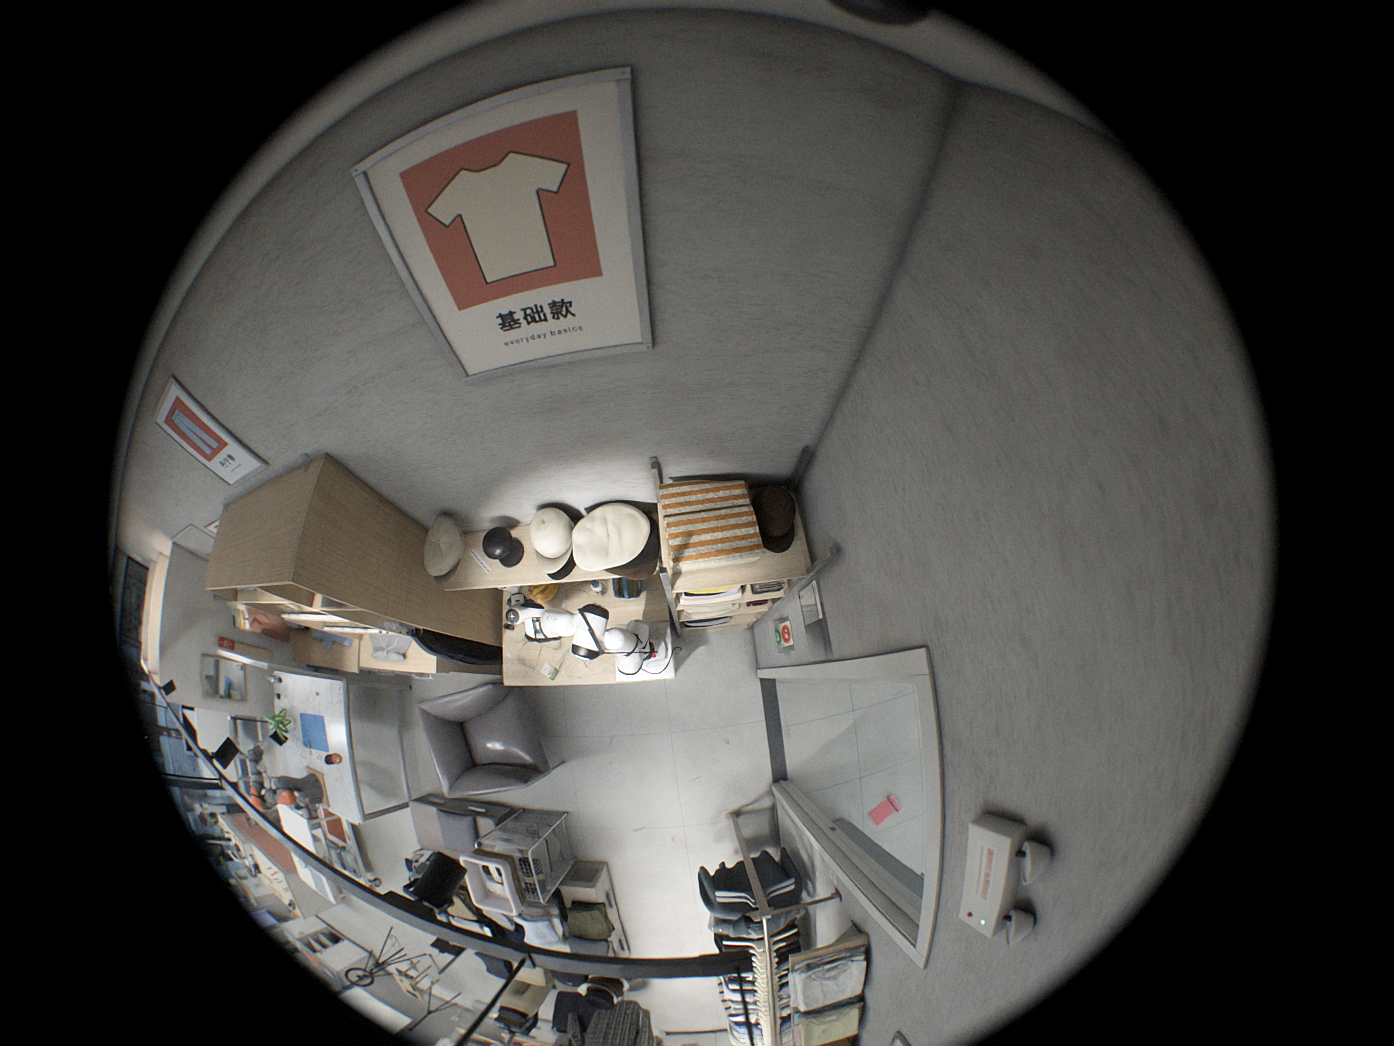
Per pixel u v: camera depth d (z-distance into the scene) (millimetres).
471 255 425
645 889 1881
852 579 1019
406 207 281
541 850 1714
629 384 837
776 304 649
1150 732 117
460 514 1305
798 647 1597
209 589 545
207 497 577
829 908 986
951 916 325
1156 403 130
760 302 644
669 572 1285
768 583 1630
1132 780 115
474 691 1835
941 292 444
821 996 437
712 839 2085
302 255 231
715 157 345
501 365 690
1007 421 390
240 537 629
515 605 1471
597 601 1981
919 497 660
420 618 1236
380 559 1030
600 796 2210
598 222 435
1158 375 115
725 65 179
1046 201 148
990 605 468
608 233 459
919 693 653
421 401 723
